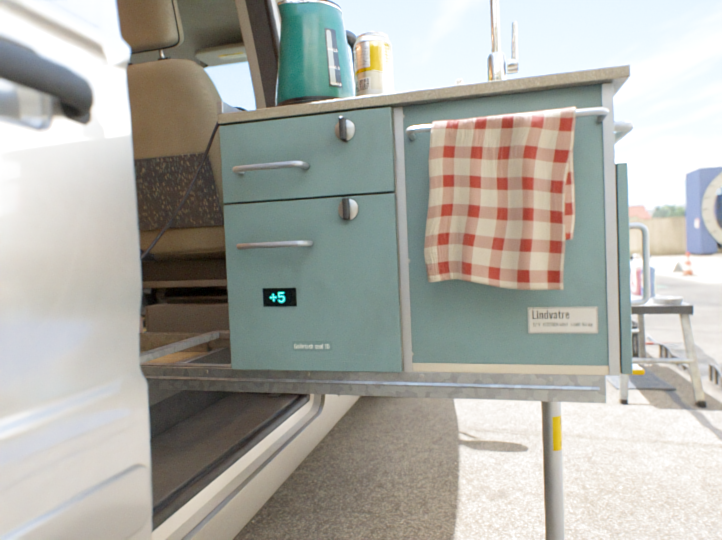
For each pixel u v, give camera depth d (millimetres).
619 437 2140
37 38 440
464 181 758
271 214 884
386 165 830
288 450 1238
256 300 899
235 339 912
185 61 1485
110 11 535
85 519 463
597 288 774
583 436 2168
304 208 869
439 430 2311
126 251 531
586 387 782
